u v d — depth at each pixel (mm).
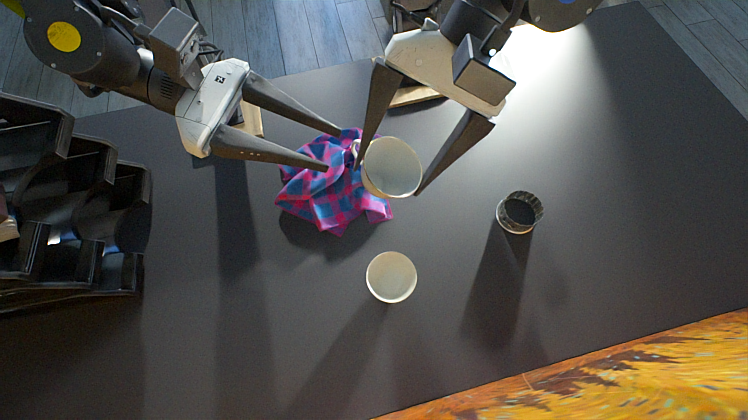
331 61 1811
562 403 301
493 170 594
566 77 680
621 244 533
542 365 464
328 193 575
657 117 633
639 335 477
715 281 506
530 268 520
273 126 647
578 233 542
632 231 541
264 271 528
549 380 387
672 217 549
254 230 558
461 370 464
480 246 537
